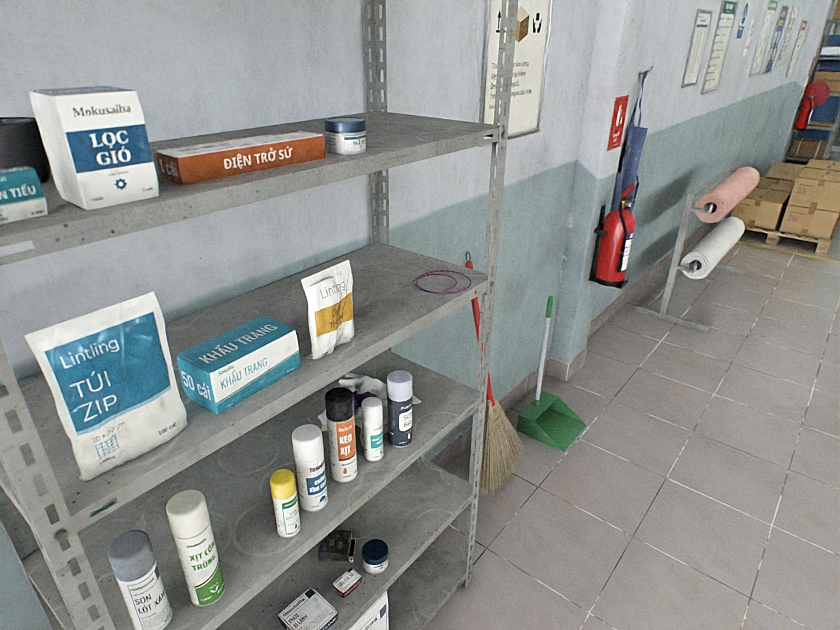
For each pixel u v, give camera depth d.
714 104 4.415
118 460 0.804
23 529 1.101
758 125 6.242
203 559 0.975
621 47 2.393
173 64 1.070
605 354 3.455
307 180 0.870
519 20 1.931
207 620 1.000
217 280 1.293
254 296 1.335
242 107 1.211
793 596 1.975
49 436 0.871
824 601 1.958
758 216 5.309
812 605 1.944
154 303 0.792
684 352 3.482
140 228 0.686
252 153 0.832
